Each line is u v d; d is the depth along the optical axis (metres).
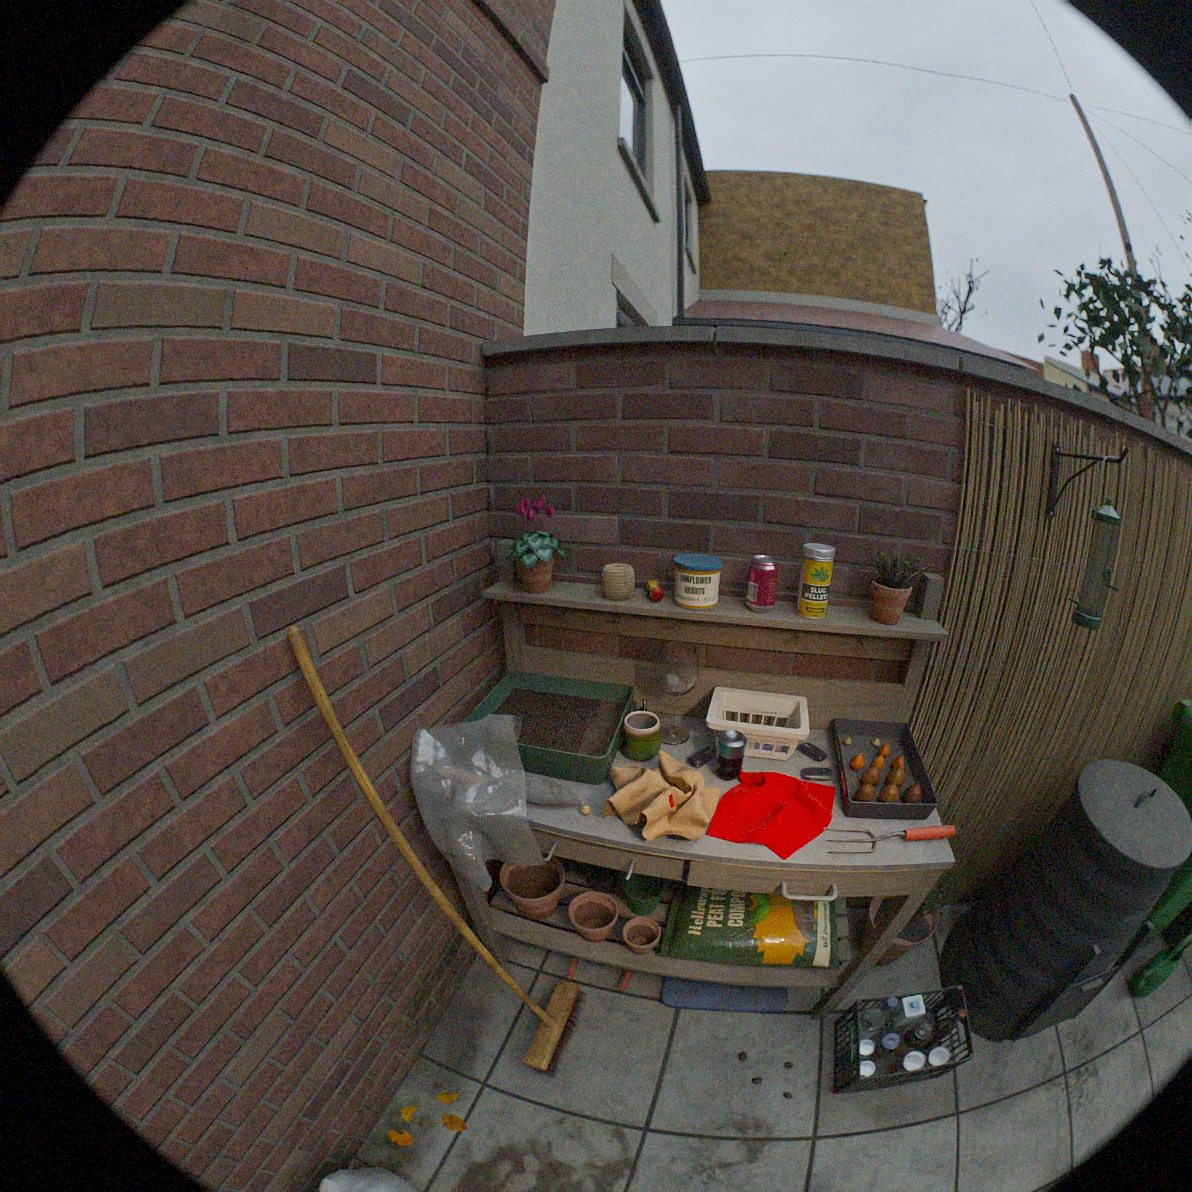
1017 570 0.858
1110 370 10.795
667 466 1.035
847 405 0.890
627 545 1.117
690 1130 0.586
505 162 0.889
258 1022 0.346
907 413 0.859
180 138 0.149
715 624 1.084
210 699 0.439
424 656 0.959
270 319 0.451
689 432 0.998
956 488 0.872
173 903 0.298
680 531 1.072
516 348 1.003
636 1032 0.923
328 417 0.618
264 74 0.187
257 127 0.252
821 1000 0.896
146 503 0.329
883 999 0.792
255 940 0.421
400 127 0.513
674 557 1.014
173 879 0.314
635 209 2.178
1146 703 0.791
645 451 1.038
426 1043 0.796
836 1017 0.886
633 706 1.183
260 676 0.533
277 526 0.553
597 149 1.468
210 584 0.442
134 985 0.161
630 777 0.861
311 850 0.598
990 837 1.073
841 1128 0.498
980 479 0.848
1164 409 1.276
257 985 0.385
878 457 0.907
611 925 1.008
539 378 1.039
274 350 0.477
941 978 0.897
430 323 0.818
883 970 1.013
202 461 0.404
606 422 1.039
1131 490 0.686
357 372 0.658
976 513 0.873
